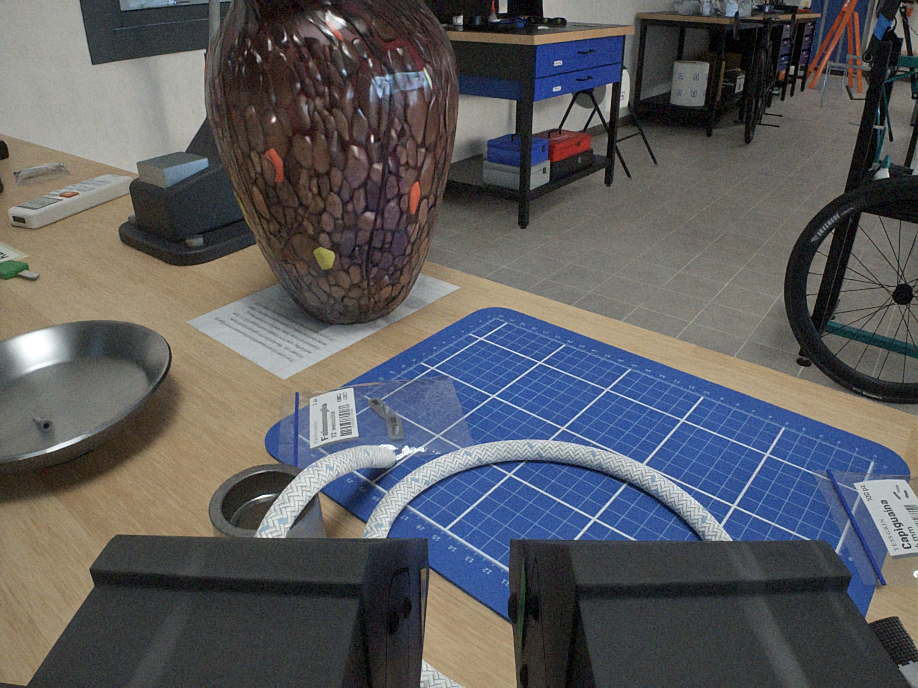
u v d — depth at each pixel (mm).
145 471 336
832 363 1933
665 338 459
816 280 2649
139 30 2114
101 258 601
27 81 1882
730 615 53
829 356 1936
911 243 3041
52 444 334
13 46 1815
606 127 3875
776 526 296
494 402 388
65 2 1894
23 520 302
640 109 5278
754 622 52
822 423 365
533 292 2550
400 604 85
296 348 449
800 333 1969
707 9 4715
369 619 58
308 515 255
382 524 289
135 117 2206
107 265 585
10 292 537
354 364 431
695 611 54
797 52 6765
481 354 436
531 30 2930
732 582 54
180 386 408
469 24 3009
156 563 56
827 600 54
